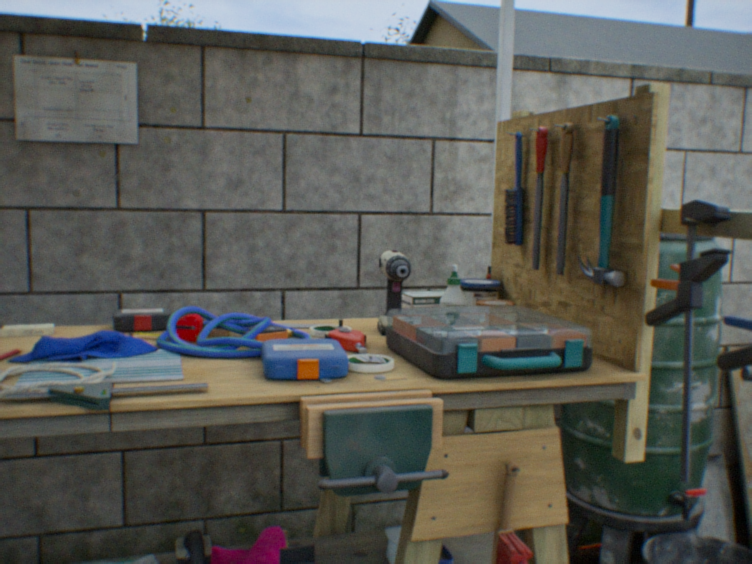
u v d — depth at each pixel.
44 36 1.901
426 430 1.171
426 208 2.249
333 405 1.150
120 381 1.245
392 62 2.163
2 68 1.882
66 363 1.331
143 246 2.034
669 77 2.421
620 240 1.445
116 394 1.179
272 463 2.216
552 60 2.298
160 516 2.142
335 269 2.194
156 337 1.633
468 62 2.221
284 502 2.242
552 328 1.377
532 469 1.380
